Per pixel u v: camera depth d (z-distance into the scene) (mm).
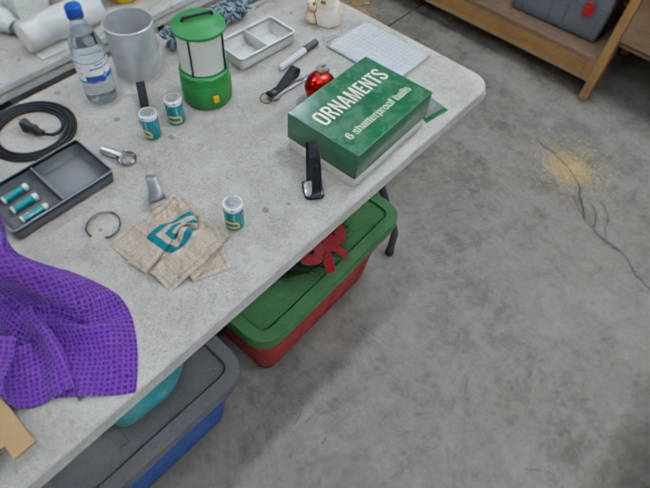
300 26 1306
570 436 1498
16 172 939
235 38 1224
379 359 1601
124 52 1078
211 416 1351
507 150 2170
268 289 1348
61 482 1059
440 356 1619
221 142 1055
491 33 2494
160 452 1100
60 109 1075
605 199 2044
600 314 1740
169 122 1069
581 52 2266
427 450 1453
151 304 837
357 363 1590
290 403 1507
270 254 906
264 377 1547
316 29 1303
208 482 1372
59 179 969
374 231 1467
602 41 2327
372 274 1778
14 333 784
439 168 2085
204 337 824
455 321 1693
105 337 780
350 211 1006
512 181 2069
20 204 914
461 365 1606
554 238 1915
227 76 1077
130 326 807
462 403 1537
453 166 2097
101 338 780
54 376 742
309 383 1545
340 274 1378
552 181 2082
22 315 786
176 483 1366
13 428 687
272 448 1432
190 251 872
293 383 1542
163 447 1103
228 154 1037
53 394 731
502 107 2328
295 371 1563
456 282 1779
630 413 1548
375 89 1040
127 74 1123
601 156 2184
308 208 970
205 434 1429
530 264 1841
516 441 1482
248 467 1400
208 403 1162
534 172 2105
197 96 1076
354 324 1665
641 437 1508
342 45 1260
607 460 1465
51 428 718
